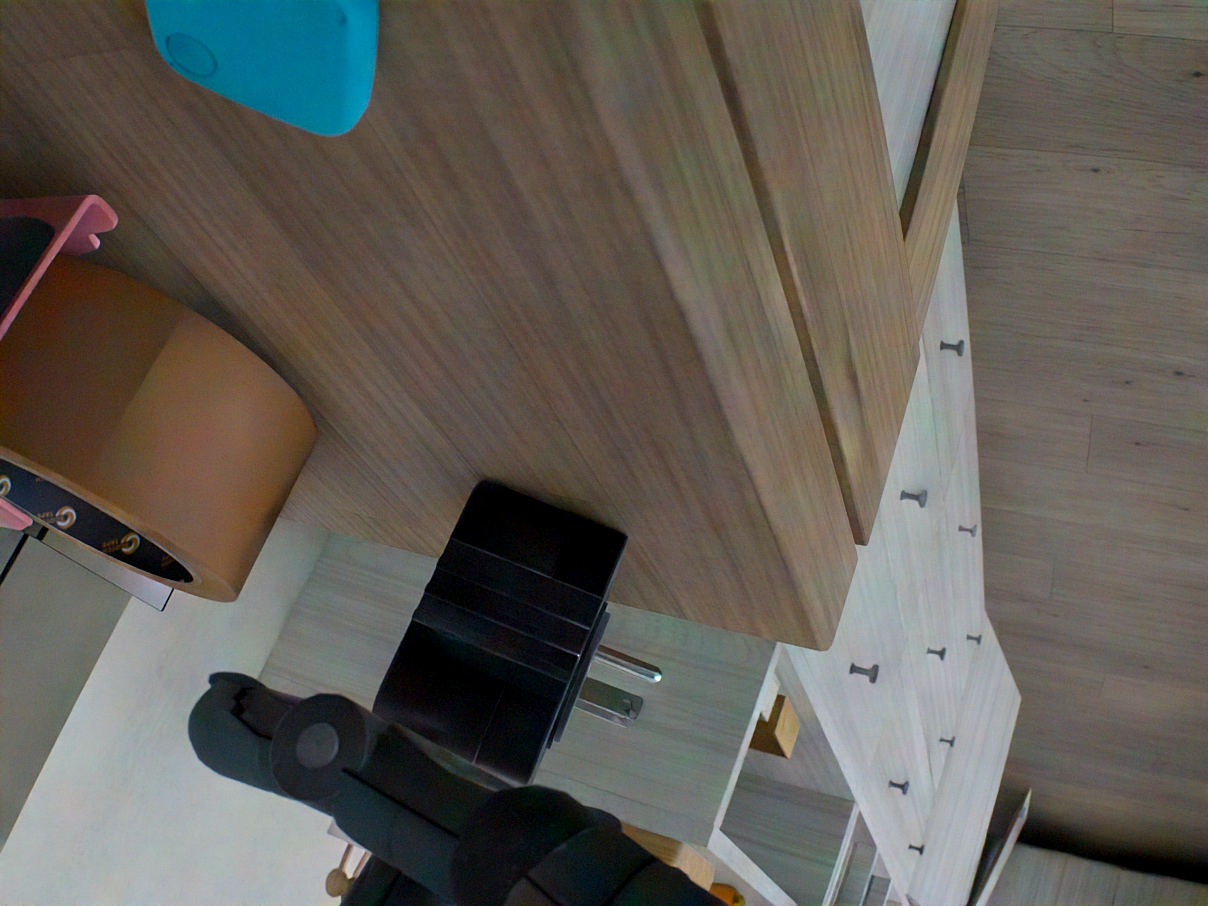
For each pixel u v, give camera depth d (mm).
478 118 158
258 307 246
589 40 138
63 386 229
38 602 866
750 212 198
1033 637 2494
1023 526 2058
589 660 270
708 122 175
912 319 333
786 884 1229
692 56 166
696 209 176
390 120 166
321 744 178
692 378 201
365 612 972
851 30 236
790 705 982
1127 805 3408
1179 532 1848
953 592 1694
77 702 793
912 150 326
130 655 837
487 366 229
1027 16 1087
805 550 265
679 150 167
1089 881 3821
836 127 235
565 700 267
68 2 166
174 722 889
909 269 322
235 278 237
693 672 838
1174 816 3337
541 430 247
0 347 232
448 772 177
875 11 270
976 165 1314
